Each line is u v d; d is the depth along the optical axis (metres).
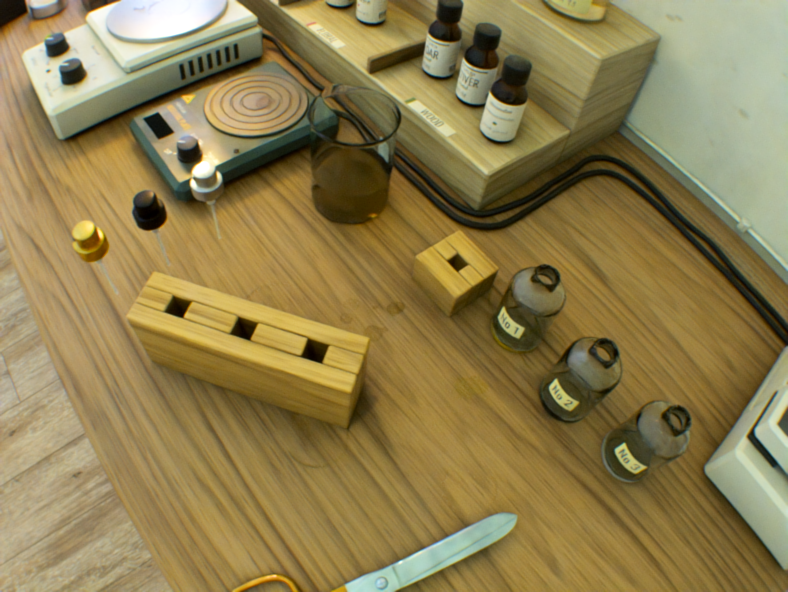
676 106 0.532
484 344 0.429
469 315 0.443
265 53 0.614
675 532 0.358
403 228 0.485
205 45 0.543
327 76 0.586
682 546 0.352
